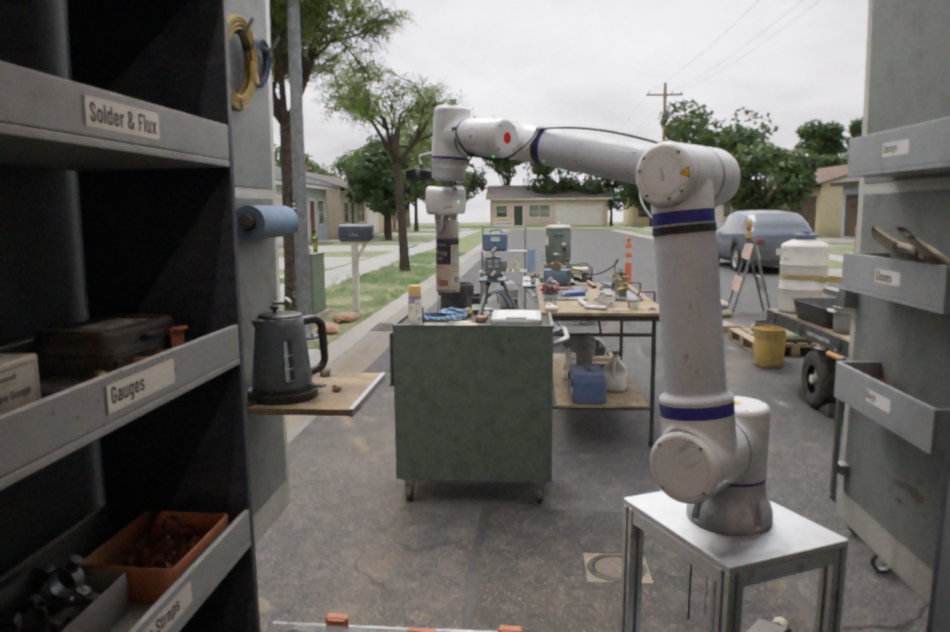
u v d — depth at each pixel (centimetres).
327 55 995.8
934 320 168.8
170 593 86.2
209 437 110.2
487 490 381.0
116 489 112.8
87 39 102.9
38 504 99.1
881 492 194.1
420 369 354.1
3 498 92.2
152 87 103.2
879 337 196.3
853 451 211.8
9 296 93.5
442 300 725.3
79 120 68.2
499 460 357.3
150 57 102.6
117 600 88.4
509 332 347.8
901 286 161.6
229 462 110.5
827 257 579.8
